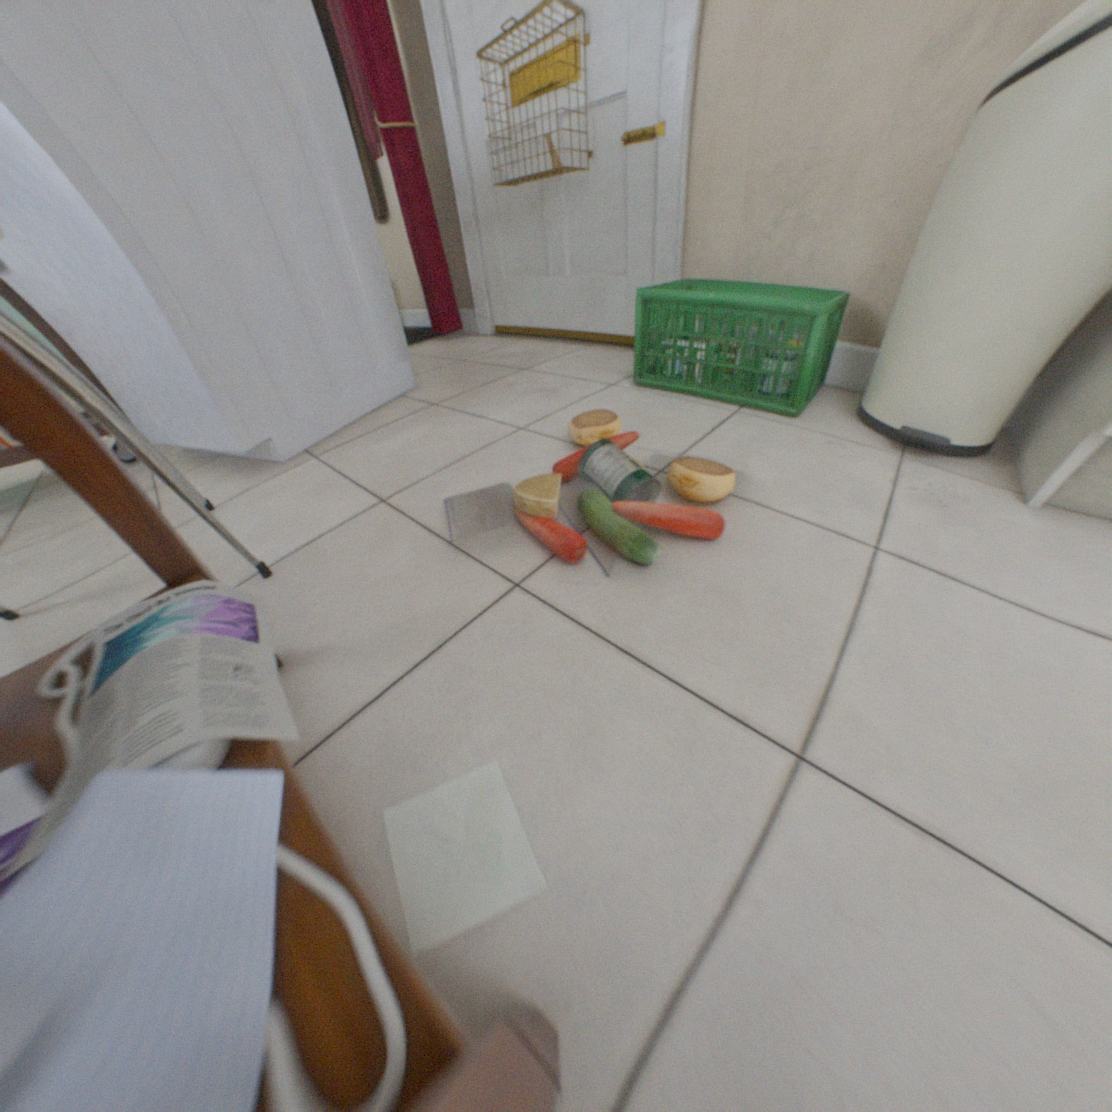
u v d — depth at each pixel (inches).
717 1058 7.17
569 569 19.87
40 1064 3.63
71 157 17.55
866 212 28.38
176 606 10.67
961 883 8.87
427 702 14.88
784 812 10.99
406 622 18.03
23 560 26.12
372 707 14.83
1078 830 9.39
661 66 30.30
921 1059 6.92
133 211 19.47
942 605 16.08
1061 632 14.22
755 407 33.57
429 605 18.74
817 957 8.25
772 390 31.51
